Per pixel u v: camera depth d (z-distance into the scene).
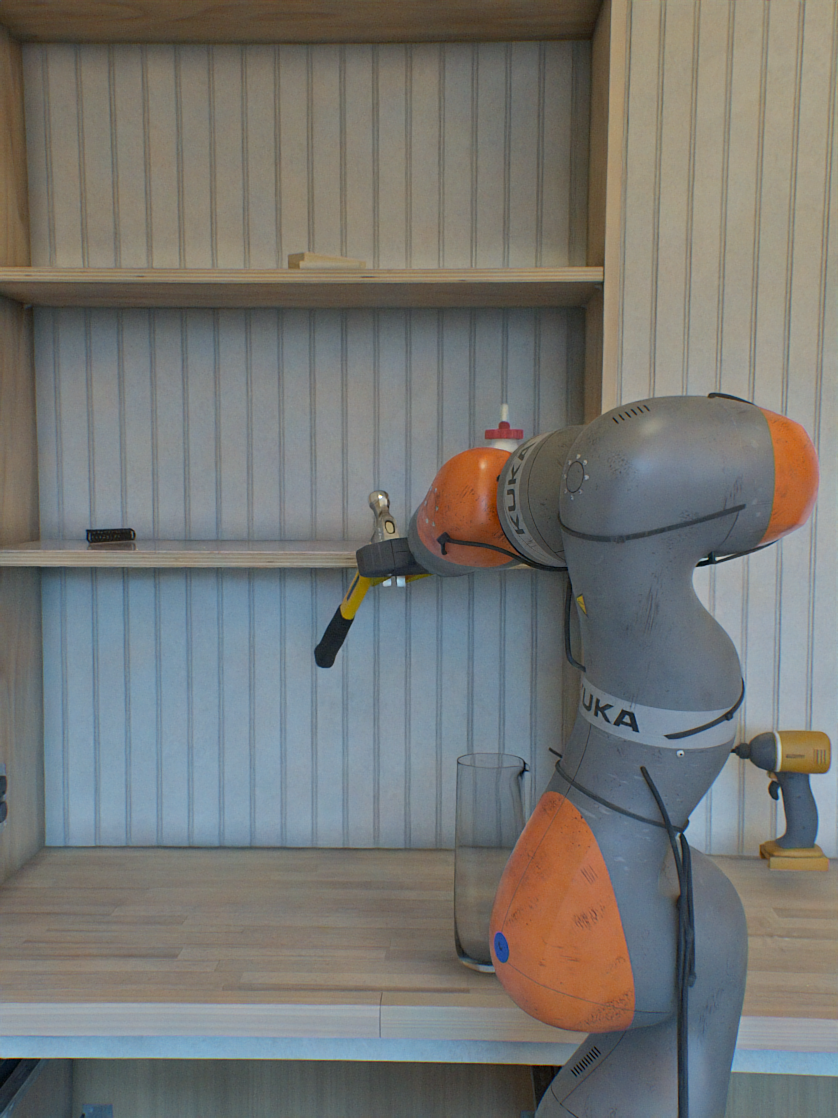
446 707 2.164
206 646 2.172
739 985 1.213
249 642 2.171
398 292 1.913
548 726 2.160
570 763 1.171
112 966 1.687
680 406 1.070
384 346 2.116
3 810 1.998
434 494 1.453
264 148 2.097
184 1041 1.601
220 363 2.130
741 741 2.150
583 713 1.163
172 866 2.095
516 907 1.163
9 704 2.034
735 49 2.055
